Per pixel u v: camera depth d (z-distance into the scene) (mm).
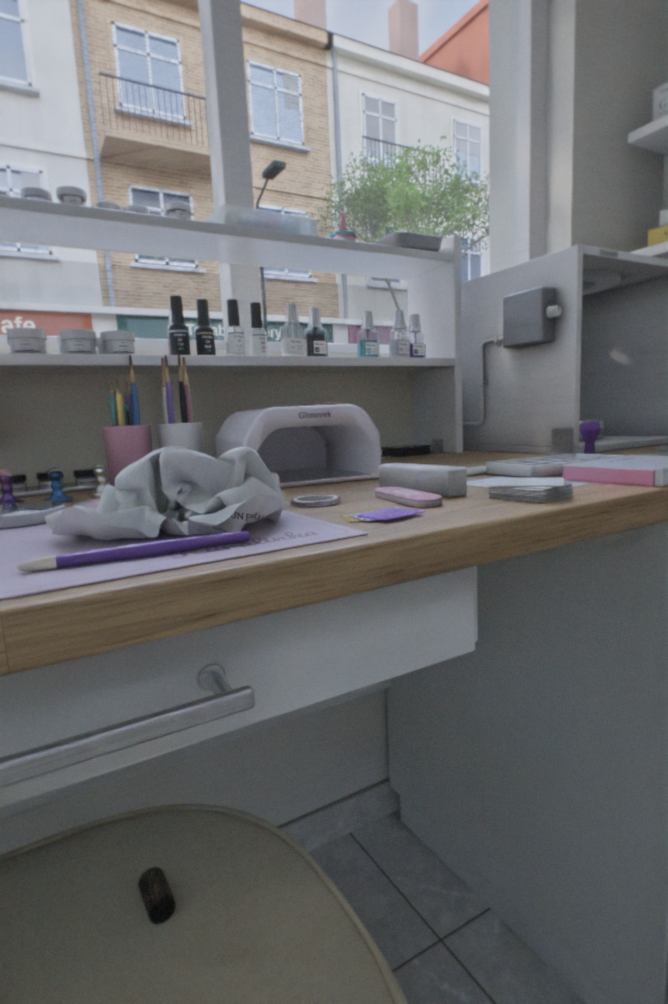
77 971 317
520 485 447
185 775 948
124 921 348
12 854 422
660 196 1410
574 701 728
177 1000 299
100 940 336
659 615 615
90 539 373
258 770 1018
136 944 332
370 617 382
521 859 850
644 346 1015
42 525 438
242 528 385
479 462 799
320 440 767
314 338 878
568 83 1226
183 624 277
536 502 436
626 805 680
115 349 701
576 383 824
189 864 394
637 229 1380
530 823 824
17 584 271
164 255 820
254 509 353
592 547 677
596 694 698
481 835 925
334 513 436
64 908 361
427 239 900
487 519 382
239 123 940
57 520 364
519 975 831
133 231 713
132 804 908
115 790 892
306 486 618
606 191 1308
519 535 391
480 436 1002
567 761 750
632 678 652
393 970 848
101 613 257
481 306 962
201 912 353
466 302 991
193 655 321
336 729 1095
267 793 1033
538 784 801
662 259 893
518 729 822
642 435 1039
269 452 740
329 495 501
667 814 635
